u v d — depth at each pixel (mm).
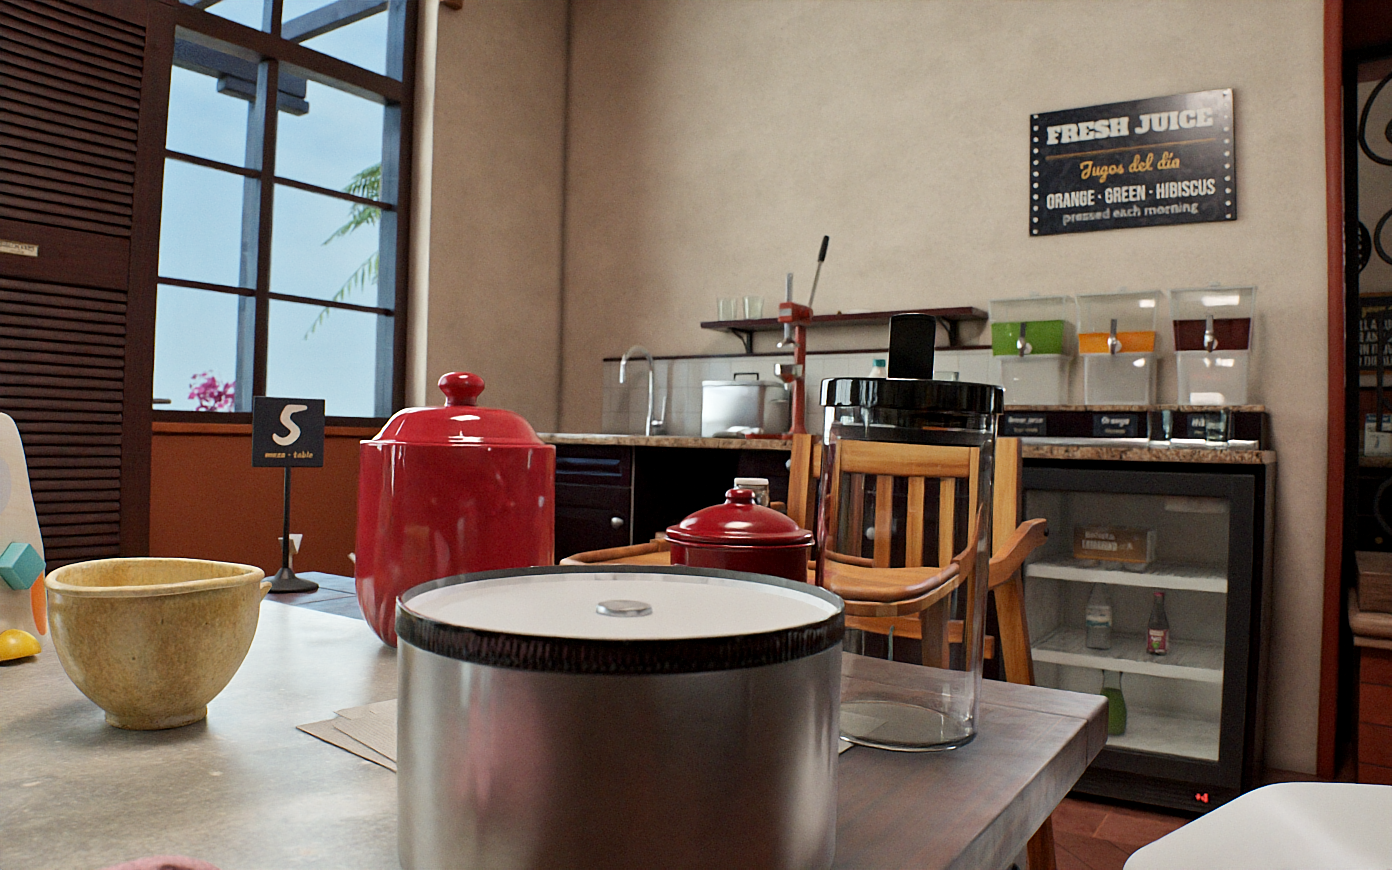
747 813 324
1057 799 547
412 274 3727
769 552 660
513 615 387
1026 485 2539
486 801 319
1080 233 3069
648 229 4036
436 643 332
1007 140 3208
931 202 3351
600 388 4157
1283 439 2726
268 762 490
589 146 4229
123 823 400
